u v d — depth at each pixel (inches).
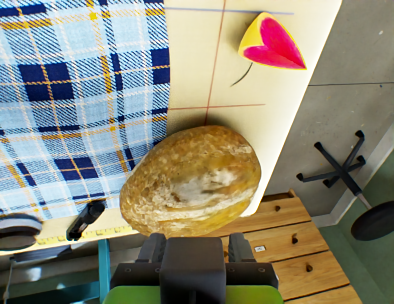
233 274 6.94
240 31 11.16
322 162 80.61
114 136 12.91
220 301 5.75
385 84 66.18
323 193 92.38
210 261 5.94
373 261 87.69
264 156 16.62
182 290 5.68
